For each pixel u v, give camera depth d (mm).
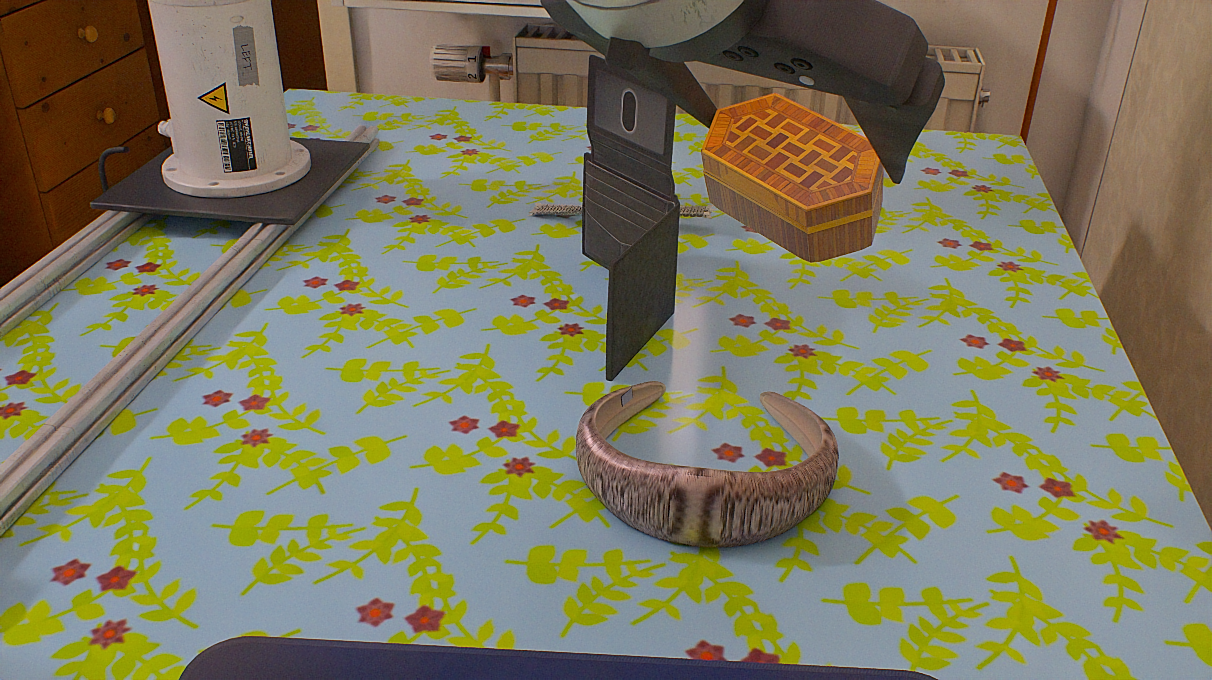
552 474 640
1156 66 1181
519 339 774
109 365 700
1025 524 606
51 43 2209
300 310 806
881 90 384
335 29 1535
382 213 958
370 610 544
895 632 535
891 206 984
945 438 676
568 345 767
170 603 546
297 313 802
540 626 536
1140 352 1147
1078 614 547
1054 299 835
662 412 697
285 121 950
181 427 677
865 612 546
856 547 588
